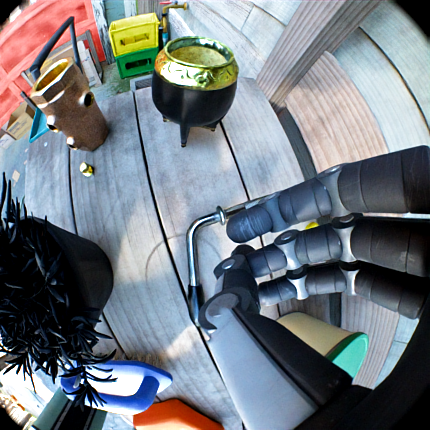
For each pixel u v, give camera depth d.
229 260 0.086
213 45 0.098
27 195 0.137
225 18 0.292
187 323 0.170
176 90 0.101
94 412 0.182
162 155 0.188
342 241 0.054
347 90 0.118
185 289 0.176
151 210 0.178
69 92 0.077
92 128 0.137
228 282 0.064
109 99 0.180
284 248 0.074
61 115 0.089
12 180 0.698
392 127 0.103
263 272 0.080
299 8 0.072
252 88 0.233
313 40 0.098
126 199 0.173
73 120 0.105
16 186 0.715
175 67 0.086
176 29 0.659
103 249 0.161
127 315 0.157
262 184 0.210
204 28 0.436
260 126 0.223
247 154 0.211
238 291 0.054
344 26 0.054
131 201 0.174
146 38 0.726
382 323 0.116
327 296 0.217
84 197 0.162
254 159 0.212
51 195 0.150
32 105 0.606
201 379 0.160
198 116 0.126
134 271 0.166
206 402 0.153
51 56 0.429
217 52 0.105
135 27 0.579
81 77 0.082
